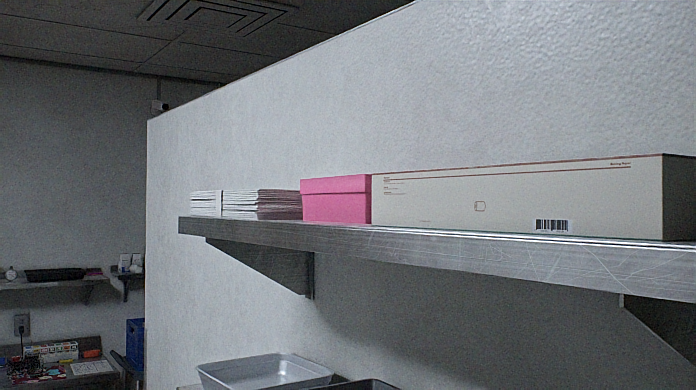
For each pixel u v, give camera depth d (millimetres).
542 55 792
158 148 2321
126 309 3995
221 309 1740
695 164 426
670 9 650
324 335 1251
